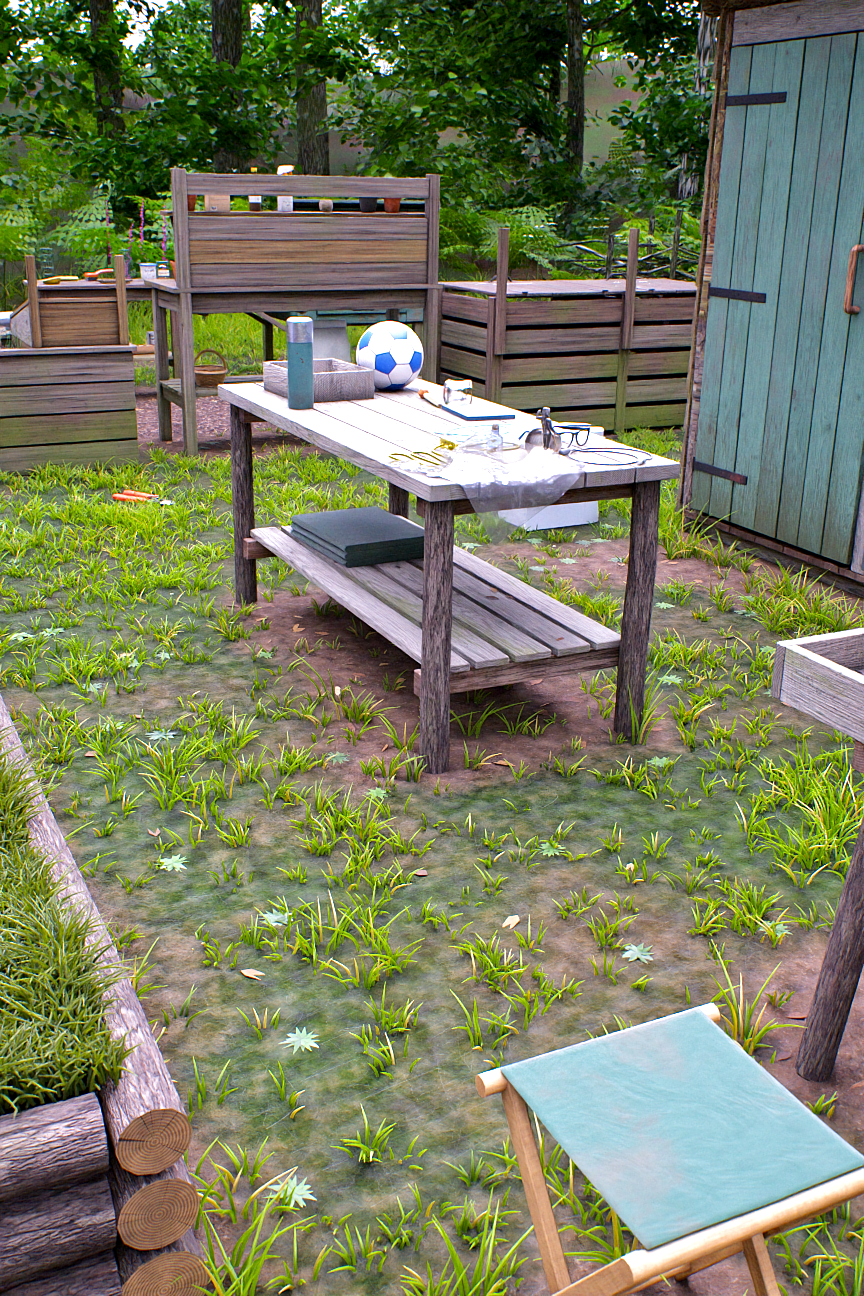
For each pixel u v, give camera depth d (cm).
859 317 438.7
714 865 278.4
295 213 663.4
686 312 754.8
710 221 506.4
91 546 509.2
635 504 324.0
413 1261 175.0
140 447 696.4
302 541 424.7
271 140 1785.3
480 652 326.8
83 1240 153.4
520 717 354.4
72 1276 157.4
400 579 385.6
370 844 284.8
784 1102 143.8
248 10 3540.3
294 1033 221.3
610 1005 230.6
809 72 444.6
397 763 315.1
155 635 411.9
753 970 241.7
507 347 710.2
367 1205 184.4
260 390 415.3
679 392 770.4
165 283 669.1
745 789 314.3
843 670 199.2
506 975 236.5
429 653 309.0
